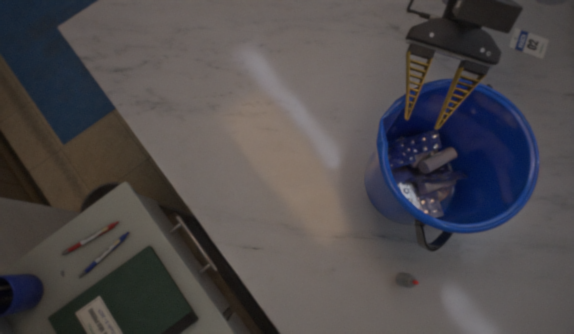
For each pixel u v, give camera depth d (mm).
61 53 1934
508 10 457
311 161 927
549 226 893
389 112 672
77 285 846
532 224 894
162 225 954
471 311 858
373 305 862
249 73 972
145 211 877
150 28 999
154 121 950
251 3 1011
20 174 1770
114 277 837
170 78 972
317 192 912
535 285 868
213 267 952
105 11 1010
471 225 633
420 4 1006
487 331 850
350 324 855
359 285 871
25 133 1857
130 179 1809
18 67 1921
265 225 898
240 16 1004
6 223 1114
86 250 861
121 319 820
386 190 726
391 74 969
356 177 919
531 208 901
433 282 871
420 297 865
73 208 1785
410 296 865
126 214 876
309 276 875
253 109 954
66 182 1809
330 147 933
